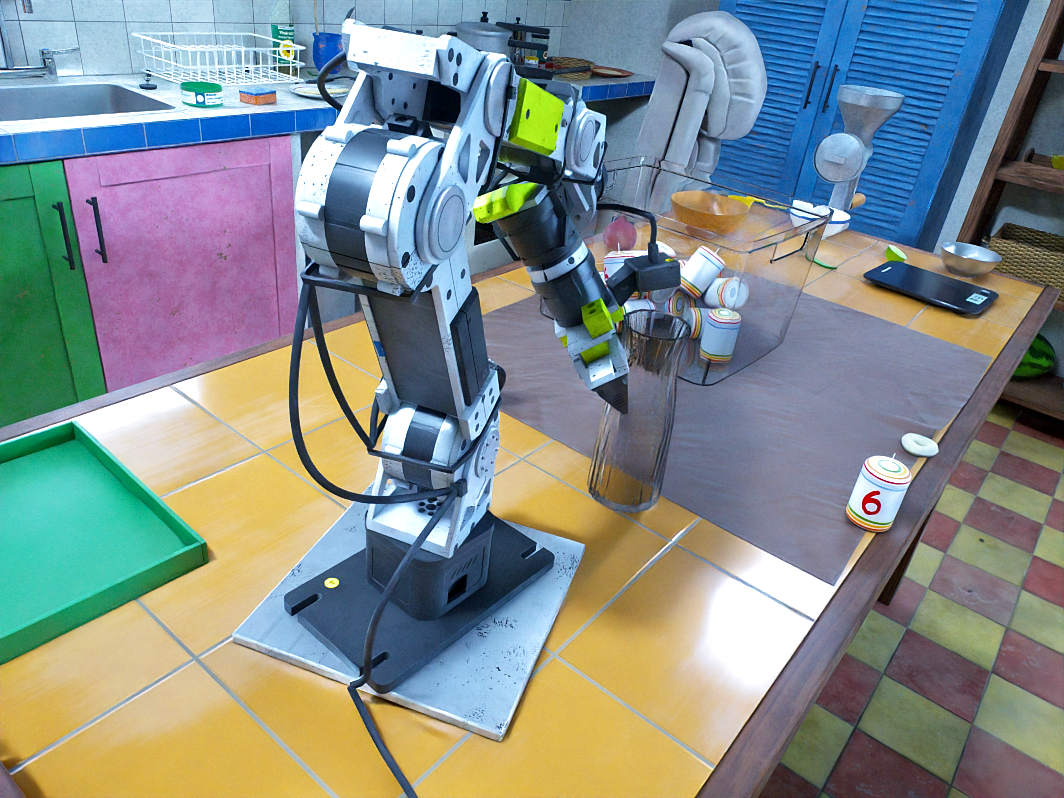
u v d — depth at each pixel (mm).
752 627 697
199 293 2273
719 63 2150
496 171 3039
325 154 411
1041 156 2897
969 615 2041
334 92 2454
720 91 2182
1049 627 2035
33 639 590
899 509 882
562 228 678
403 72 414
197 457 823
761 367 1160
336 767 538
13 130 1756
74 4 2269
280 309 2516
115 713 555
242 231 2304
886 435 1024
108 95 2304
